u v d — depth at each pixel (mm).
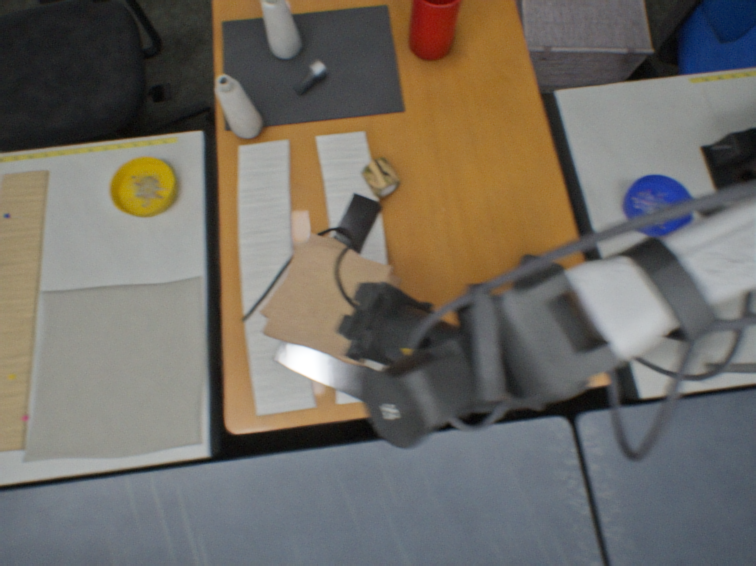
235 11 739
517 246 621
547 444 549
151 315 577
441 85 696
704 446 547
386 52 710
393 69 700
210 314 590
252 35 721
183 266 596
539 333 244
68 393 550
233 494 536
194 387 551
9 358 562
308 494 536
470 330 283
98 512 532
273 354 580
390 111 679
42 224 612
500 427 555
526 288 262
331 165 656
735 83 670
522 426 555
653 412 559
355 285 512
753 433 551
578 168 632
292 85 694
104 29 1069
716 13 903
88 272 595
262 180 650
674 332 244
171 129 1523
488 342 258
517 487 536
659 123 652
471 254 619
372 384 274
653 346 562
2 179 632
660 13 1645
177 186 629
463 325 305
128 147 647
